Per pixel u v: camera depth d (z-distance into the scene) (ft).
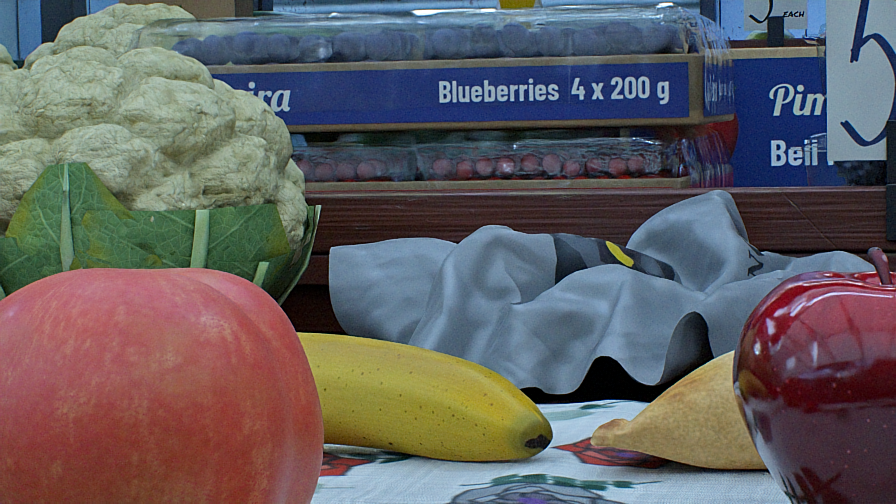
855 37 3.070
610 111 3.240
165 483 1.371
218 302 1.432
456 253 2.633
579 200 3.162
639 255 2.766
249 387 1.405
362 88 3.322
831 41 3.079
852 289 1.610
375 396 2.071
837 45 3.077
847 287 1.615
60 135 2.720
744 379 1.653
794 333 1.609
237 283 1.492
